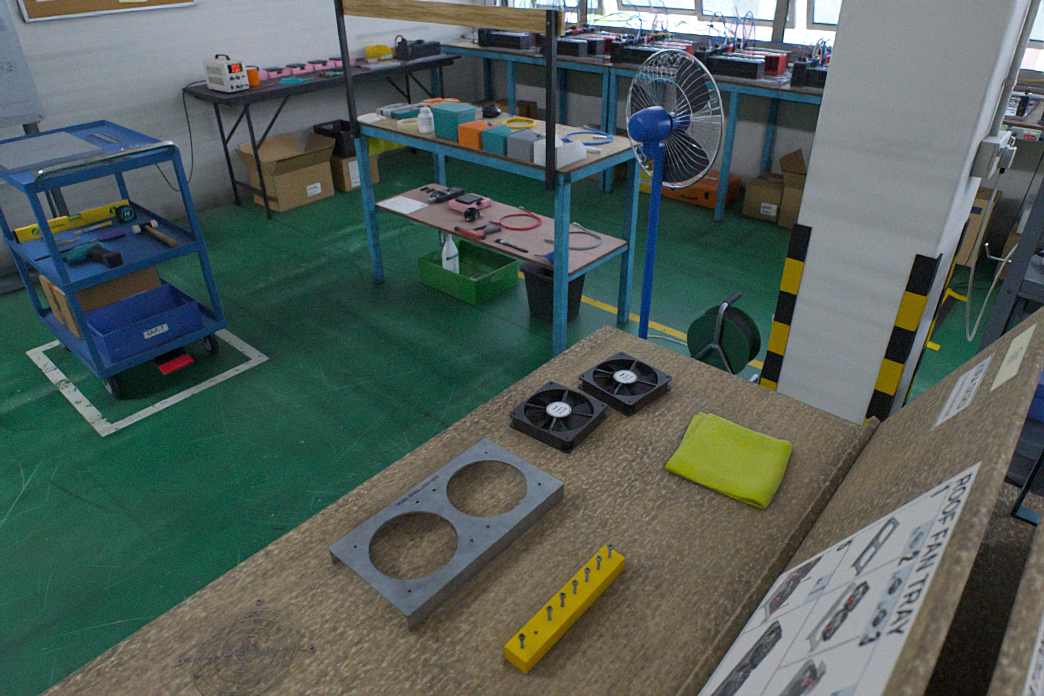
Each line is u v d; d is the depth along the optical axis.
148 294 2.714
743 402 1.166
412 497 0.936
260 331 2.971
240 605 0.821
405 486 0.998
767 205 3.992
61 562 1.876
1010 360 0.779
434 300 3.203
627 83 4.748
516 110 5.021
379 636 0.784
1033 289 1.410
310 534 0.919
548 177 2.296
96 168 2.154
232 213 4.231
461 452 1.062
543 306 2.977
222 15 3.959
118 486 2.140
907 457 0.799
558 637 0.776
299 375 2.674
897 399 1.951
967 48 1.386
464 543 0.865
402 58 4.479
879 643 0.475
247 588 0.842
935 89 1.455
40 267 2.323
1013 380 0.713
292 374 2.680
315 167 4.311
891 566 0.571
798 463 1.031
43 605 1.752
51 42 3.367
